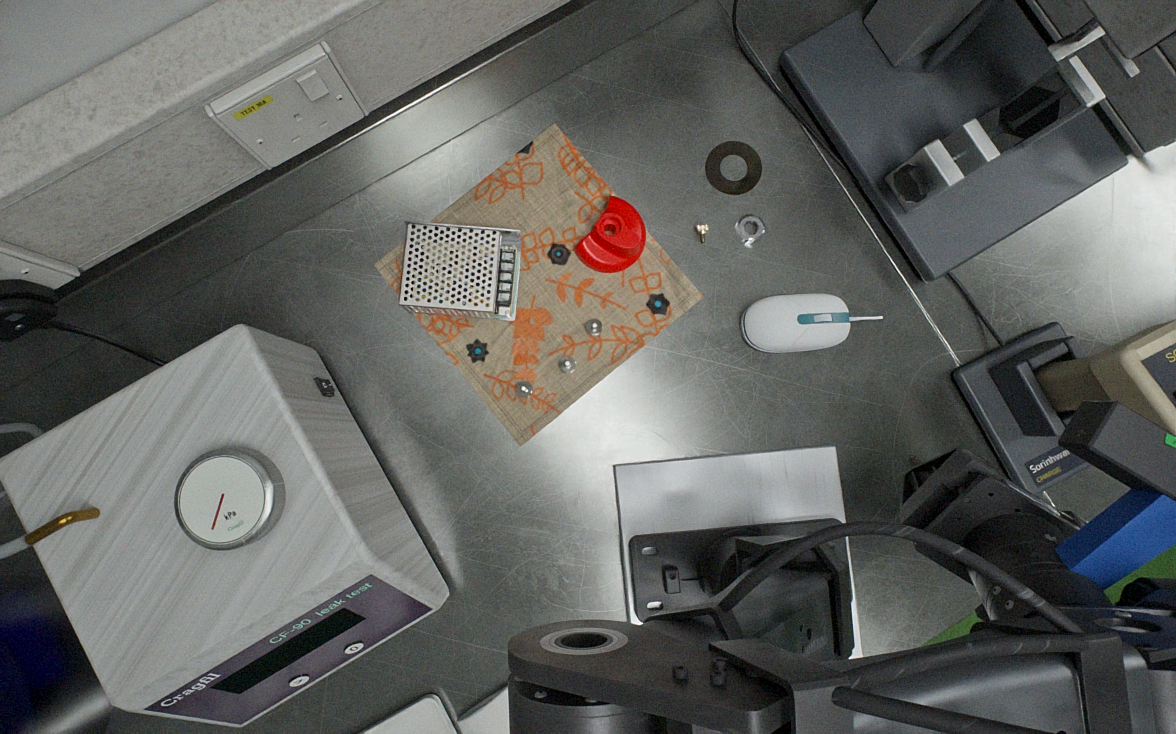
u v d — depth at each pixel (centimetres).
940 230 62.0
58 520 43.6
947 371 63.2
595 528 61.8
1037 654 27.1
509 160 65.5
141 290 60.4
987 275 64.1
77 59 39.4
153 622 45.7
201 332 64.0
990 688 25.5
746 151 65.5
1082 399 54.1
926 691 24.6
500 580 61.4
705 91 66.3
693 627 33.4
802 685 20.6
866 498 62.0
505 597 61.2
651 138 65.8
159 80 40.0
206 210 56.0
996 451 61.5
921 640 60.6
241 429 47.0
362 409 63.1
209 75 40.0
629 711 25.3
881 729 23.3
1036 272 64.1
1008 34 64.0
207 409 47.2
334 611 48.8
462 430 62.9
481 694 60.3
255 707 53.9
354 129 56.7
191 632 45.6
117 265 55.5
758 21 67.0
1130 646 27.8
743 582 33.2
